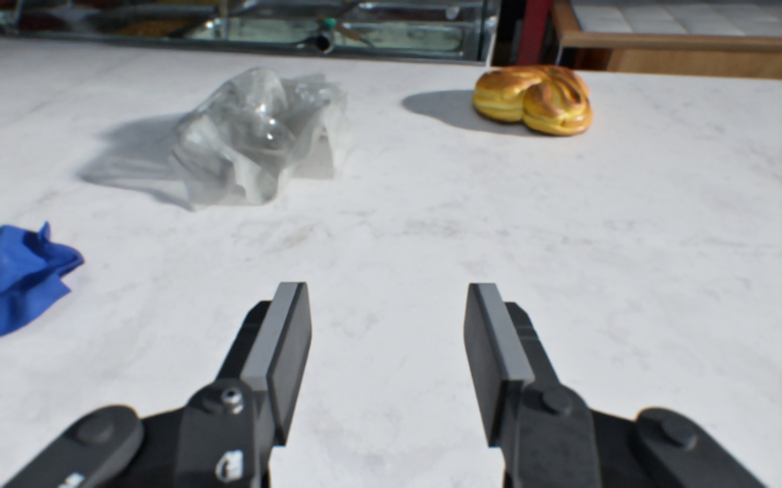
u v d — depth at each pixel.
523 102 0.502
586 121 0.494
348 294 0.329
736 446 0.237
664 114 0.527
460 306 0.317
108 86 0.660
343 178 0.448
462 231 0.379
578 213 0.391
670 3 0.990
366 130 0.524
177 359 0.292
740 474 0.063
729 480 0.062
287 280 0.343
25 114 0.595
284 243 0.376
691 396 0.259
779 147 0.462
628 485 0.069
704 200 0.399
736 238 0.360
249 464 0.064
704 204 0.394
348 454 0.241
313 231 0.386
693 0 1.001
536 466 0.064
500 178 0.437
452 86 0.612
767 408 0.252
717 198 0.400
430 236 0.375
